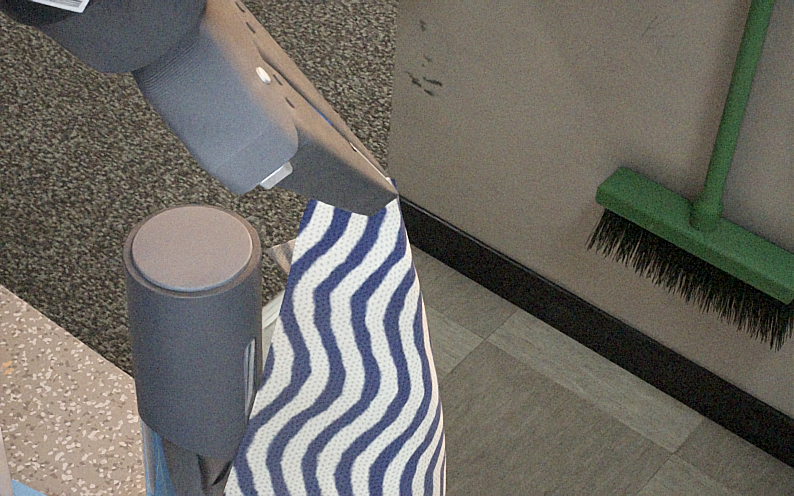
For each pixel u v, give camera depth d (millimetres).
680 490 1925
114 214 2252
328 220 556
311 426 596
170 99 427
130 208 2263
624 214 1835
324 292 570
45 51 2539
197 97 426
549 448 1965
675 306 1956
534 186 2010
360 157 521
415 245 2231
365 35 2620
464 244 2156
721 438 1992
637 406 2025
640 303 1996
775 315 1775
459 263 2186
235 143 427
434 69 2016
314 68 2542
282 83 470
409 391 599
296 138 436
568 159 1942
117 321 2092
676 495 1919
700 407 2015
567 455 1958
